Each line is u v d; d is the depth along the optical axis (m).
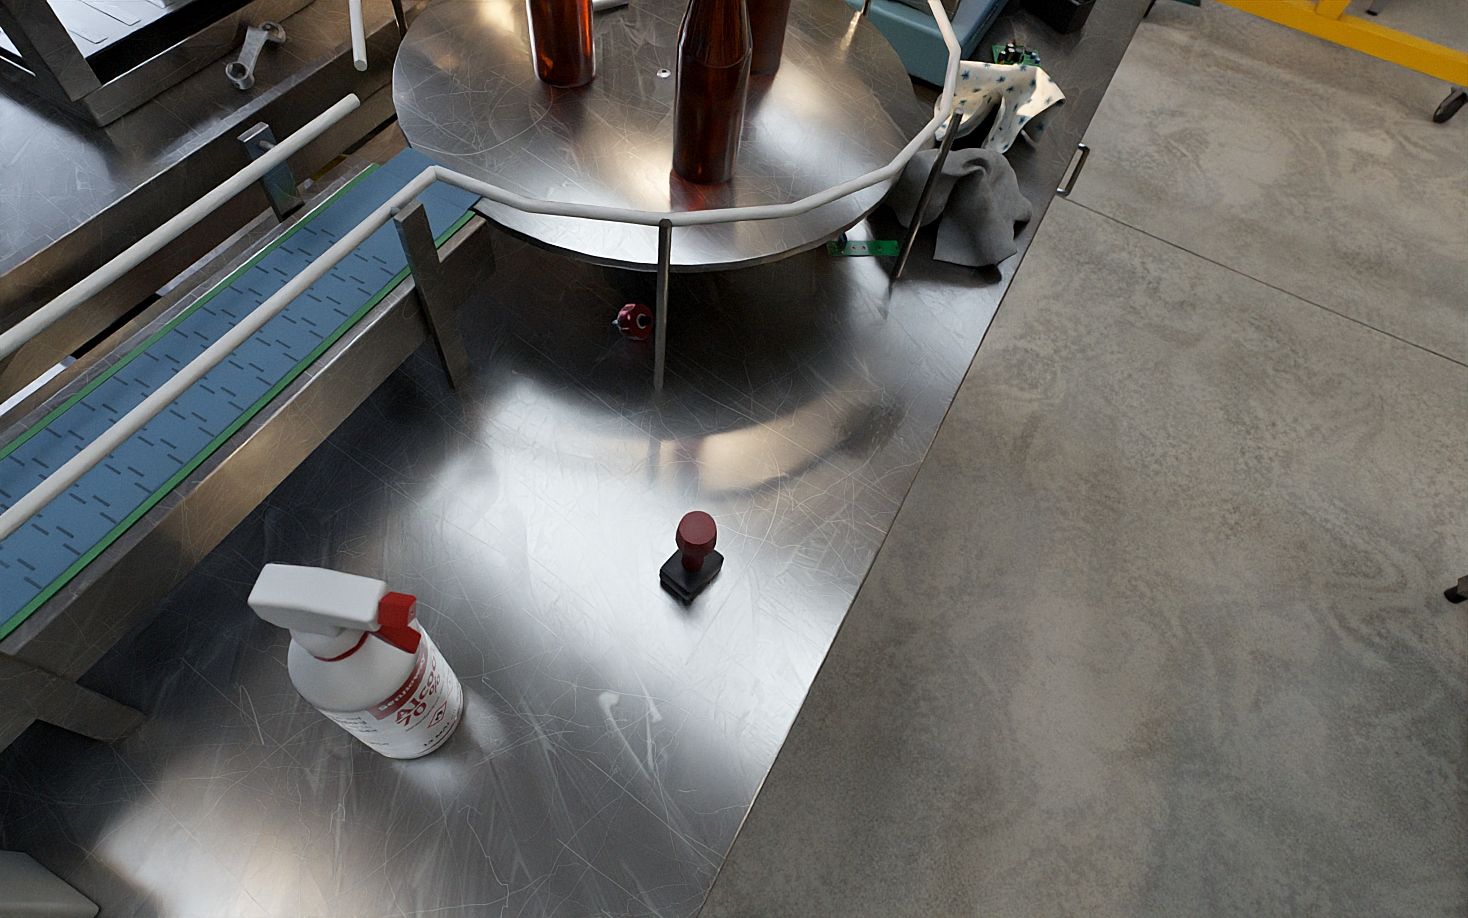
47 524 0.491
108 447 0.454
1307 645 1.622
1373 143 2.548
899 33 0.987
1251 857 1.401
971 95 0.984
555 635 0.618
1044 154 0.986
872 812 1.377
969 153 0.817
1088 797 1.425
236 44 0.934
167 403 0.474
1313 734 1.527
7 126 0.837
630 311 0.746
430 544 0.646
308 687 0.434
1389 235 2.320
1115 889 1.352
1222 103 2.587
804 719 1.448
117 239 0.737
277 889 0.516
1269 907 1.362
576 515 0.672
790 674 0.621
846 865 1.331
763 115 0.767
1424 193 2.437
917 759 1.431
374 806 0.545
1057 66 1.087
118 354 0.559
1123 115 2.502
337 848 0.530
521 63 0.772
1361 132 2.573
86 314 0.744
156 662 0.580
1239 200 2.340
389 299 0.607
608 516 0.675
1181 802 1.437
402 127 0.709
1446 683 1.609
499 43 0.785
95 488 0.506
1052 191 0.951
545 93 0.752
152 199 0.749
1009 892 1.334
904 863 1.341
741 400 0.750
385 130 0.892
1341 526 1.780
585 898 0.529
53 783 0.535
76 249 0.709
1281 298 2.142
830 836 1.351
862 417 0.752
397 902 0.518
